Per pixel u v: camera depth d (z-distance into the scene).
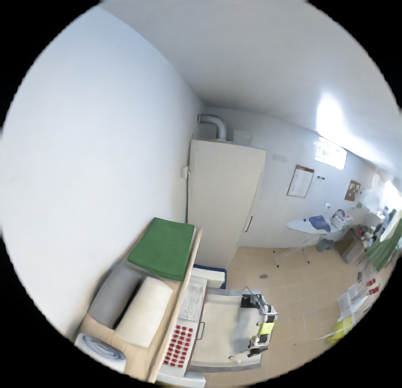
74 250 0.129
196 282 0.635
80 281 0.111
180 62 0.354
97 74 0.113
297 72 0.243
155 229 0.436
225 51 0.258
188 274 0.294
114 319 0.087
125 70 0.181
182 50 0.262
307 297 0.807
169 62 0.345
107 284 0.155
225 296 0.656
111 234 0.264
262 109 0.999
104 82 0.144
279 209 1.656
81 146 0.153
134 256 0.301
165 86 0.401
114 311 0.104
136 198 0.390
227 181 0.979
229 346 0.233
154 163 0.484
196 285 0.590
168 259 0.323
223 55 0.287
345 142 0.754
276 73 0.320
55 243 0.083
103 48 0.076
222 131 1.061
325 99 0.310
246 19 0.080
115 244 0.277
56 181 0.103
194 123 0.985
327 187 1.345
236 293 0.677
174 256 0.337
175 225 0.471
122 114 0.246
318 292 0.784
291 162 1.363
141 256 0.311
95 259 0.186
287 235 1.829
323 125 0.706
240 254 1.903
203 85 0.644
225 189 1.009
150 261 0.302
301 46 0.100
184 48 0.249
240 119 1.297
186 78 0.538
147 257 0.313
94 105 0.150
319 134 1.105
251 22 0.087
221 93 0.774
